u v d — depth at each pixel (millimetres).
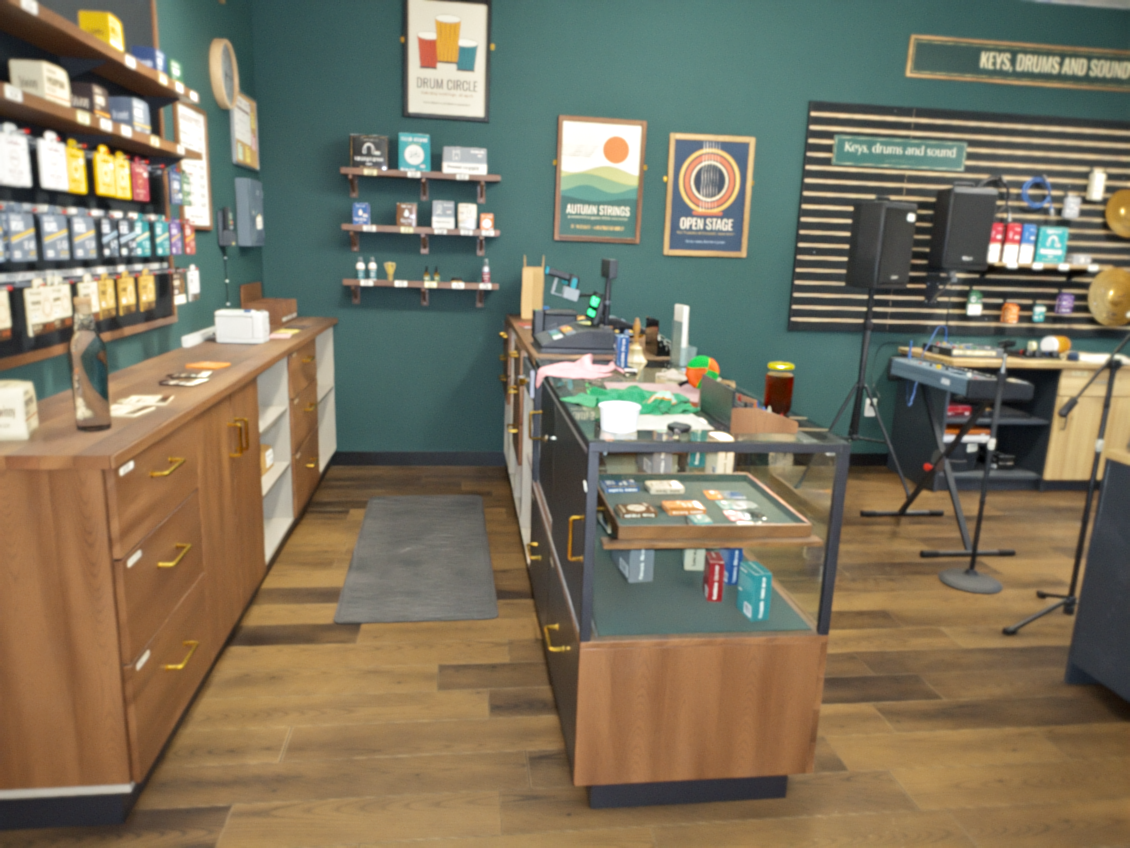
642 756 1939
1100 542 2533
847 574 3519
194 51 3399
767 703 1951
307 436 3862
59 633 1741
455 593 3167
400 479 4670
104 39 2246
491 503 4300
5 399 1732
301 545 3616
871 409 5278
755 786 2035
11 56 1980
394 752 2180
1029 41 4883
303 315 4691
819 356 5156
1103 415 2908
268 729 2261
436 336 4817
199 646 2266
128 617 1775
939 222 4805
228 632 2552
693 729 1940
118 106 2401
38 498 1673
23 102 1746
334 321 4586
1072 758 2267
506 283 4801
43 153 1906
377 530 3821
